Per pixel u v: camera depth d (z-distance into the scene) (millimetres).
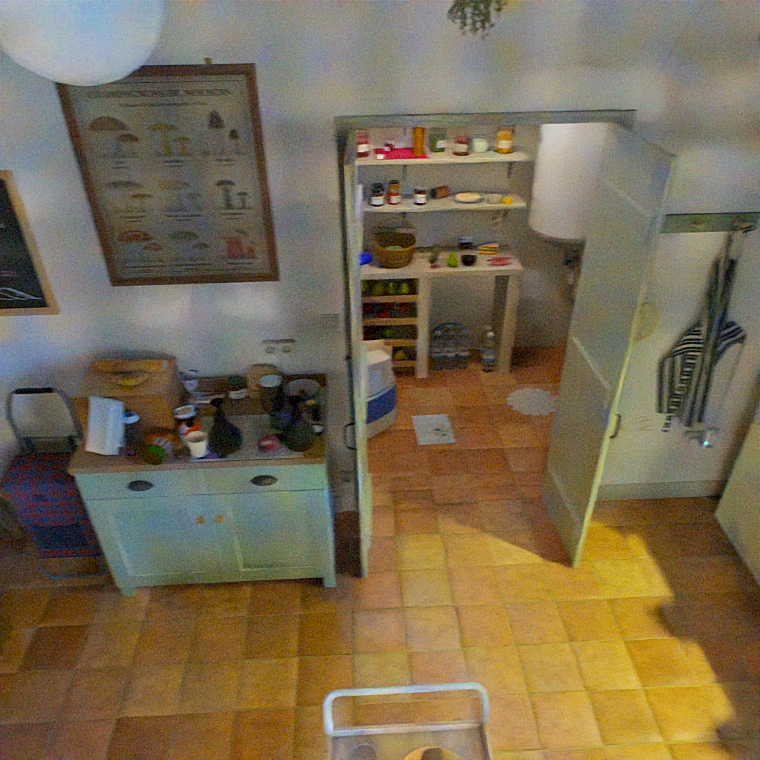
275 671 2789
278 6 2164
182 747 2531
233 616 3021
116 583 3015
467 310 4756
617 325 2526
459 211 4315
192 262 2670
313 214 2586
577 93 2373
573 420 3055
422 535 3412
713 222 2678
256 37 2214
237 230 2600
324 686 2731
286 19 2187
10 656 2860
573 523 3100
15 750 2528
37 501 2892
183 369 2979
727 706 2645
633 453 3431
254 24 2191
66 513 2977
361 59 2270
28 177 2444
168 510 2769
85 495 2685
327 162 2471
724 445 3431
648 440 3383
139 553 2907
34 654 2866
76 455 2649
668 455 3453
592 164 3661
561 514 3254
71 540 3064
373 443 4035
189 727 2595
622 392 3190
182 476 2652
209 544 2895
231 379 2932
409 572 3214
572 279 4231
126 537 2845
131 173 2449
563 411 3174
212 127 2368
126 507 2737
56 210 2522
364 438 3039
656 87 2375
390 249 4042
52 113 2319
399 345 4463
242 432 2759
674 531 3419
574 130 3584
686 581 3156
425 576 3194
